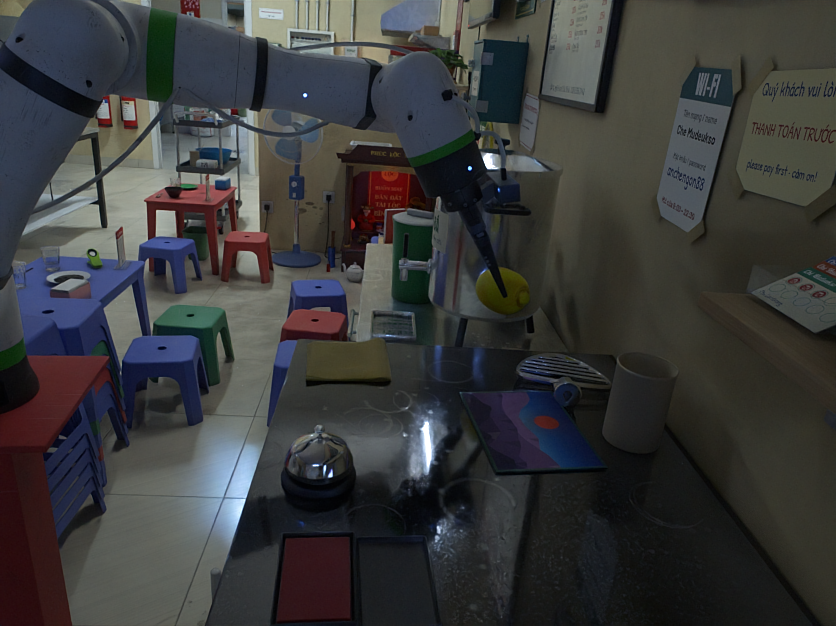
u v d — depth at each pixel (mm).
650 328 970
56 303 1991
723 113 787
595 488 741
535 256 1249
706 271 815
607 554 640
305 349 1034
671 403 890
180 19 856
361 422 838
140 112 7067
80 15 657
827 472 582
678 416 867
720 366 770
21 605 1099
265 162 4414
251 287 3870
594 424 879
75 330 1851
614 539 661
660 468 790
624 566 626
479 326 1448
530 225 1211
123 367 2311
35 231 4623
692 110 866
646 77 1036
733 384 740
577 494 728
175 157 8170
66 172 6728
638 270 1026
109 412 2224
